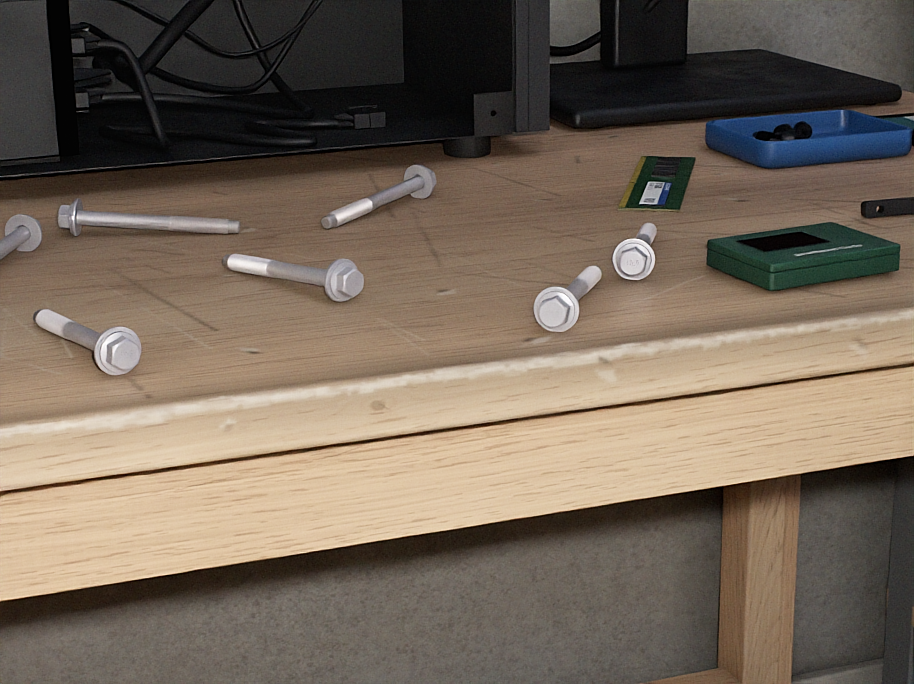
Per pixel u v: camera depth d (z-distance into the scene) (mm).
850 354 747
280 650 1385
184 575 1340
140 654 1345
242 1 1179
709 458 787
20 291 799
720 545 1499
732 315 747
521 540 1432
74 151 991
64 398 660
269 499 720
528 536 1433
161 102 1023
